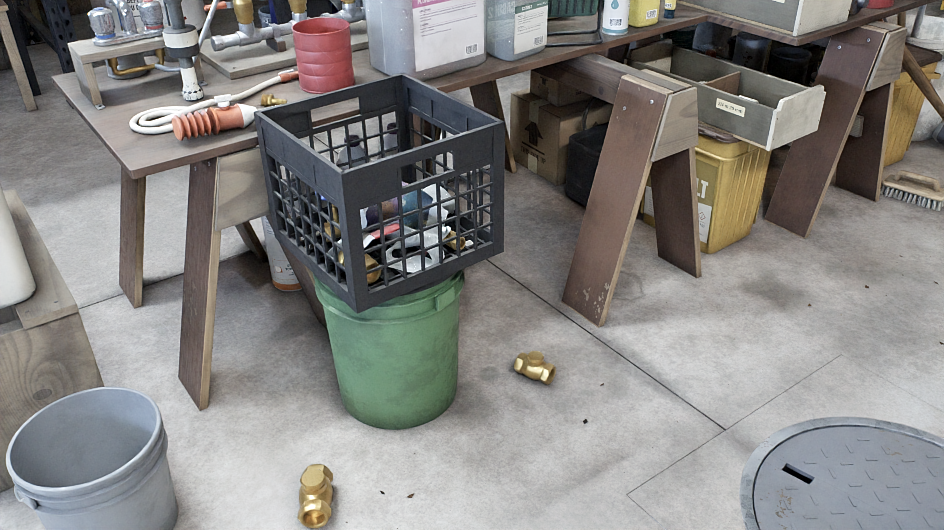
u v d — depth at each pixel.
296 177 1.435
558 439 1.672
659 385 1.806
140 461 1.349
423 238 1.435
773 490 1.552
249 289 2.157
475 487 1.568
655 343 1.931
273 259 2.098
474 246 1.526
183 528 1.499
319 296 1.603
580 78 1.995
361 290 1.397
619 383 1.814
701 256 2.252
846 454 1.626
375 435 1.692
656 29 2.081
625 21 2.027
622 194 1.881
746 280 2.148
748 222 2.305
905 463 1.603
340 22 1.756
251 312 2.069
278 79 1.782
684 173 1.952
